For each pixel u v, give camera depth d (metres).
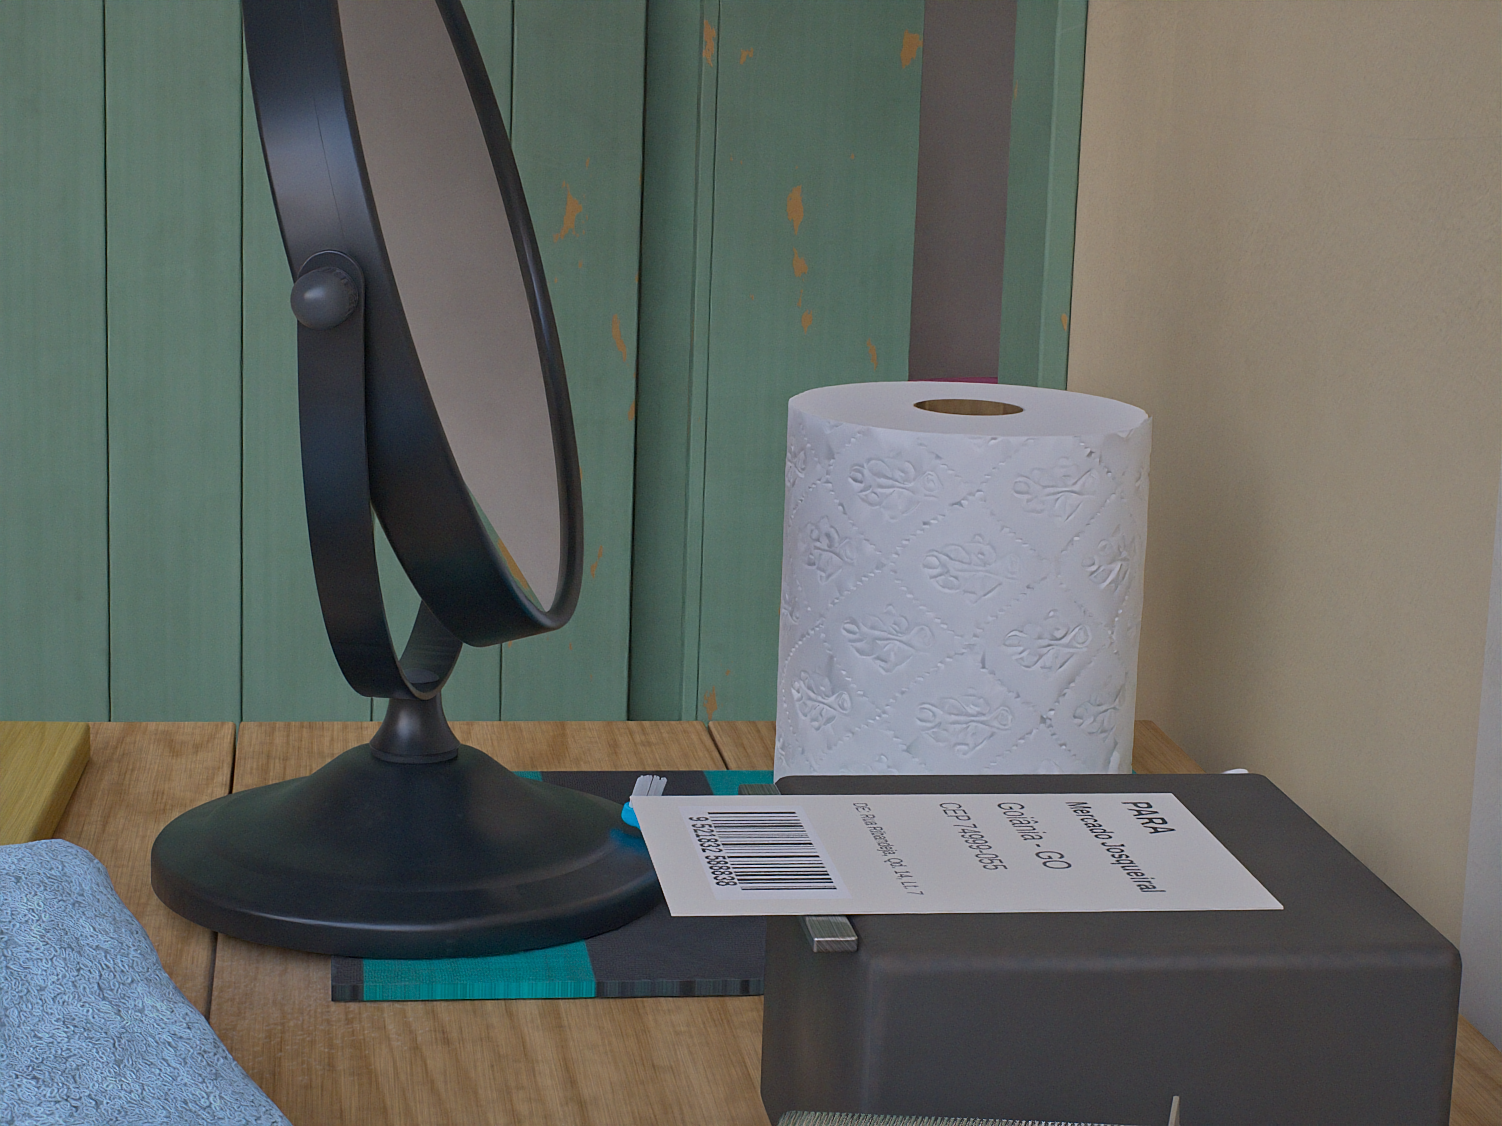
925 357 2.764
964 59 2.714
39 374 2.148
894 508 0.831
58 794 0.842
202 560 2.191
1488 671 0.746
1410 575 0.799
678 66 2.206
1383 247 0.821
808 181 2.213
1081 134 1.146
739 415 2.241
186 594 2.194
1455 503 0.768
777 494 2.257
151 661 2.201
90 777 0.894
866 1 2.192
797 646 0.864
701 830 0.597
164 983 0.614
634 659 2.292
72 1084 0.570
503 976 0.722
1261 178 0.927
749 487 2.253
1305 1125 0.547
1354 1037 0.545
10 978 0.592
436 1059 0.679
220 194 2.140
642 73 2.164
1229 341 0.959
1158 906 0.559
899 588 0.834
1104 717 0.857
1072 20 1.136
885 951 0.532
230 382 2.168
